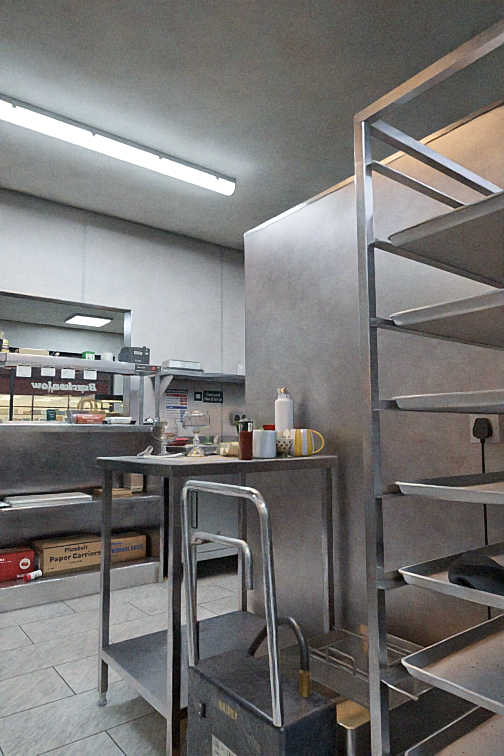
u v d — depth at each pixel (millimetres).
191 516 3372
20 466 3320
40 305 7579
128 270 3967
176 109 2625
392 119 2721
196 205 3731
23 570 3034
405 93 964
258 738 1074
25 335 8677
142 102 2568
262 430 1861
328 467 1893
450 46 2208
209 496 3469
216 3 1980
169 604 1496
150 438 3616
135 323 3965
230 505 3566
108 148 2838
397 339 1754
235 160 3119
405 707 1220
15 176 3295
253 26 2093
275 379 2265
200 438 4177
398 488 1016
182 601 3021
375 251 1853
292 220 2234
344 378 1938
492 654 1037
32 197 3571
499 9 2016
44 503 3053
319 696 1144
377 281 1838
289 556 2127
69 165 3164
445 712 1313
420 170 1718
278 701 1032
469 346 1542
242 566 2288
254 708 1099
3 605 2855
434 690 1293
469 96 2538
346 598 1869
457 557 1097
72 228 3725
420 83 938
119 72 2354
